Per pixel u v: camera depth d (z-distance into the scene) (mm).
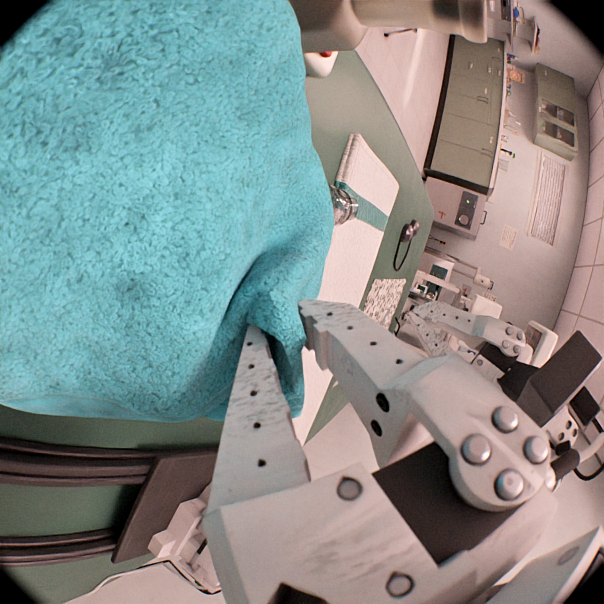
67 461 104
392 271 618
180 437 217
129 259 54
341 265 334
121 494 169
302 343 88
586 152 1925
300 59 57
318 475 703
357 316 89
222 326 89
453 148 2662
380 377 67
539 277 2725
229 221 69
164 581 288
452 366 54
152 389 69
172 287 61
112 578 175
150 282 58
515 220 2821
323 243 103
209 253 66
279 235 104
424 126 2471
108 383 66
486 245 3096
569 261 2435
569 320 2218
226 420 62
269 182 84
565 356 86
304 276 94
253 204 79
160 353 65
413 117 2092
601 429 65
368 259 409
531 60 1785
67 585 105
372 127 281
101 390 67
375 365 70
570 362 83
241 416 63
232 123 59
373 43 1117
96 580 148
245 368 77
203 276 66
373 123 280
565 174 2242
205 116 52
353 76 210
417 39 1529
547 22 881
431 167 2853
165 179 53
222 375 95
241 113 58
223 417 106
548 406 81
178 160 53
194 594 285
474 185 2687
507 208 2857
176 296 62
